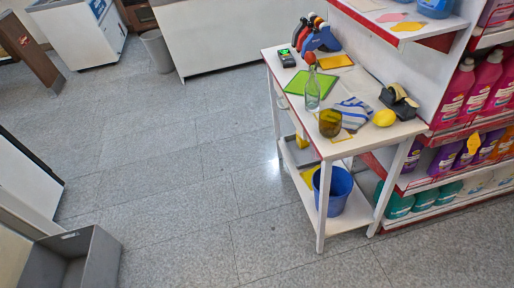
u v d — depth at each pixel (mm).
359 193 1505
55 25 3094
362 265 1439
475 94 878
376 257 1459
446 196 1407
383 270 1409
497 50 793
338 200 1266
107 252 1513
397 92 915
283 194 1821
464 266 1376
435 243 1474
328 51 1305
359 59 1197
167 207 1859
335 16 1308
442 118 907
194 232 1697
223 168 2055
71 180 2160
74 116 2832
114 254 1576
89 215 1890
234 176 1985
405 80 935
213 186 1942
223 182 1957
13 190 1618
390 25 684
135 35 4337
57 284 1516
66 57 3357
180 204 1864
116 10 4041
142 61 3602
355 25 1154
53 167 2297
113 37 3604
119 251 1638
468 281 1326
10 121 2915
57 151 2447
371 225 1435
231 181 1955
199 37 2714
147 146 2345
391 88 969
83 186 2097
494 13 665
